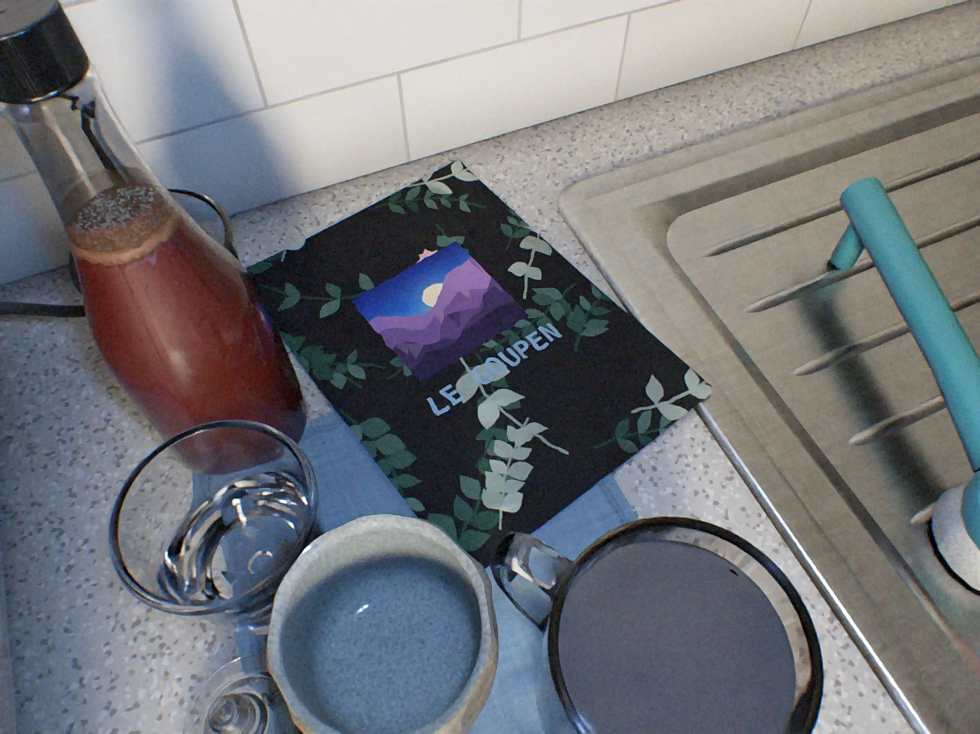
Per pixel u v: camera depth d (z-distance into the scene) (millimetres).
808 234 428
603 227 421
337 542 248
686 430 351
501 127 463
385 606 287
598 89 472
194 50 342
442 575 280
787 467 338
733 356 372
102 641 295
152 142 370
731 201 443
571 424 349
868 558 314
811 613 303
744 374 366
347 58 379
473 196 436
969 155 464
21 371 368
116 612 302
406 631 282
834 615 303
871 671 290
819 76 506
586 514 326
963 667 289
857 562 313
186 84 354
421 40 389
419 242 416
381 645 279
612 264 404
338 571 267
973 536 300
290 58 366
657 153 460
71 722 278
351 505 327
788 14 491
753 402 357
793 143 463
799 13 494
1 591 288
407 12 373
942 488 339
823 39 526
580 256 412
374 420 348
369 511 325
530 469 336
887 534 326
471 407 353
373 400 355
